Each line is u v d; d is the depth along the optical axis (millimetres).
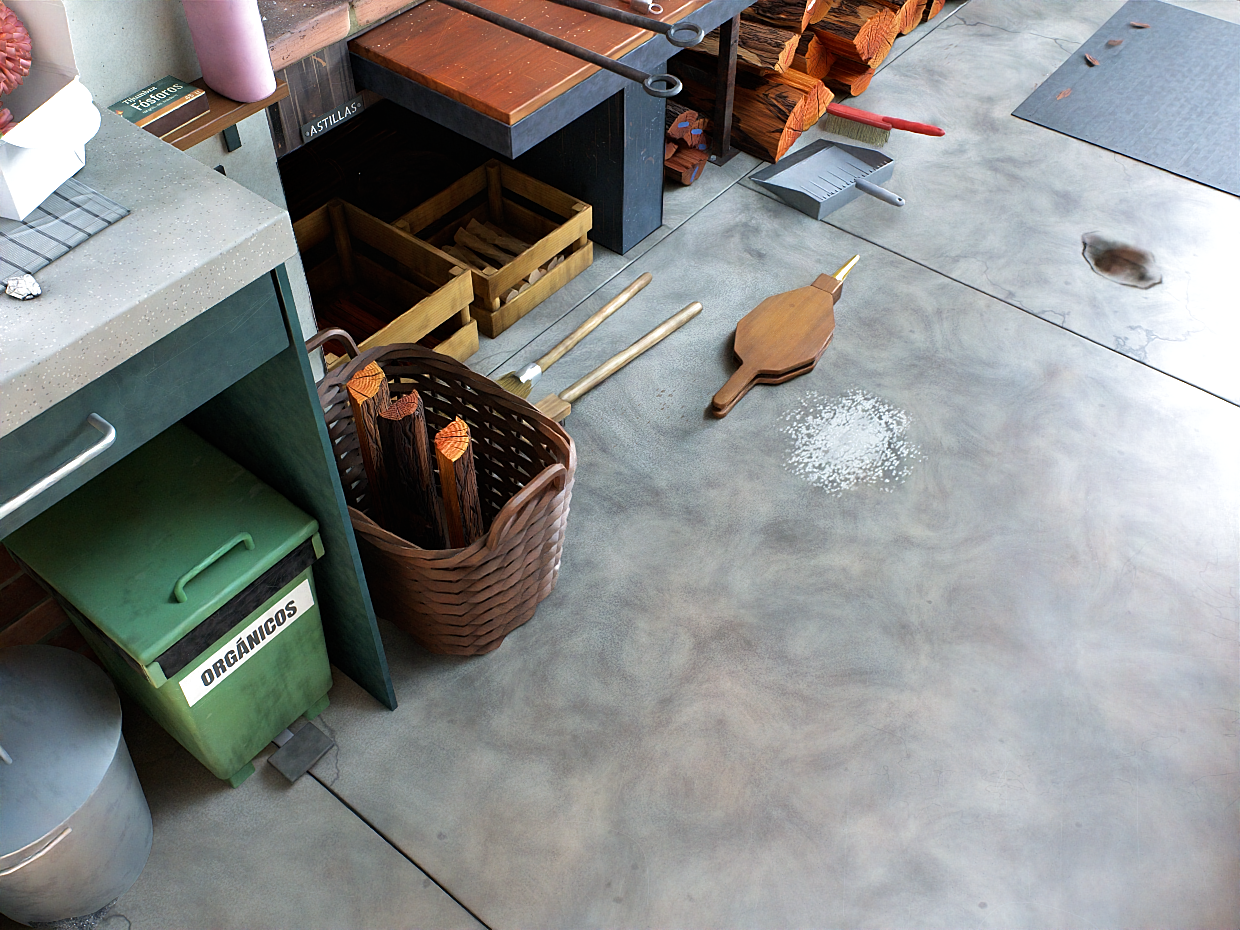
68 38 1062
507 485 1901
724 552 1969
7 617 1612
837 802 1668
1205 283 2443
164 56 1400
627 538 1988
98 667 1487
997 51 3080
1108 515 2023
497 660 1826
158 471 1520
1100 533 1996
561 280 2408
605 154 2358
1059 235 2552
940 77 2992
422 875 1597
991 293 2420
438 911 1564
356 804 1666
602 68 1607
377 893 1580
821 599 1904
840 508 2034
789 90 2681
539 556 1765
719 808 1662
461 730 1745
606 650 1838
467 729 1746
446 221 2531
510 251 2498
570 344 2280
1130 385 2239
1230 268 2476
